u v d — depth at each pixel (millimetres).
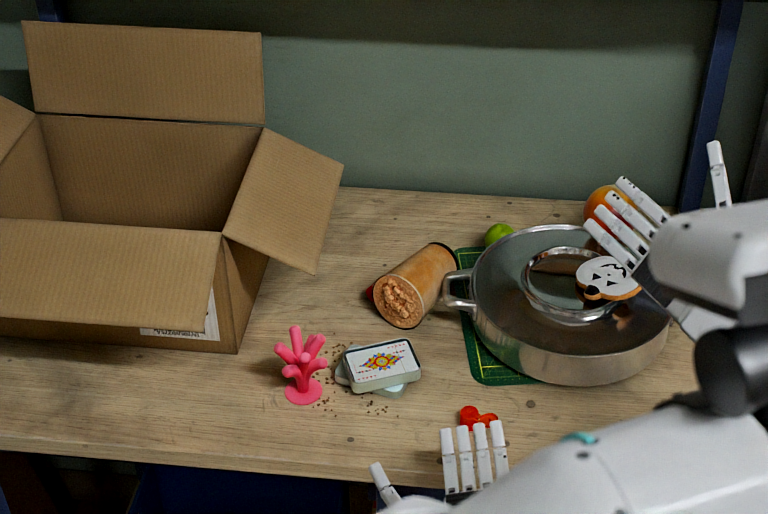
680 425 562
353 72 1638
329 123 1700
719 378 543
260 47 1467
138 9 1618
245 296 1462
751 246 495
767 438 554
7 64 1707
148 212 1644
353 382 1350
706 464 541
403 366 1375
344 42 1609
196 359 1431
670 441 551
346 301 1525
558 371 1357
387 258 1604
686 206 1669
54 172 1619
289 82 1663
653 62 1567
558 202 1717
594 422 1333
